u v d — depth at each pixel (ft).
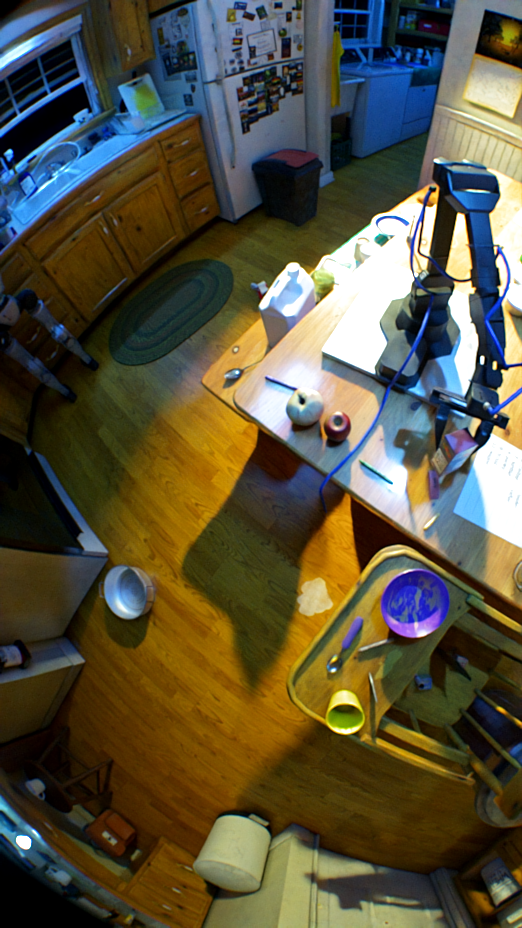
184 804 2.684
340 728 1.564
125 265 5.126
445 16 5.943
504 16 1.806
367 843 2.652
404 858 2.460
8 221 2.949
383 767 3.343
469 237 1.563
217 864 1.434
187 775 2.976
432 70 6.492
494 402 1.568
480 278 1.606
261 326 3.926
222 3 1.794
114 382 5.172
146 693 3.468
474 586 4.400
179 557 4.294
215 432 4.973
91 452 4.704
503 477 2.417
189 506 4.561
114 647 3.664
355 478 2.360
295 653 3.964
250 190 6.142
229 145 4.758
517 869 1.455
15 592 2.308
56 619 3.235
